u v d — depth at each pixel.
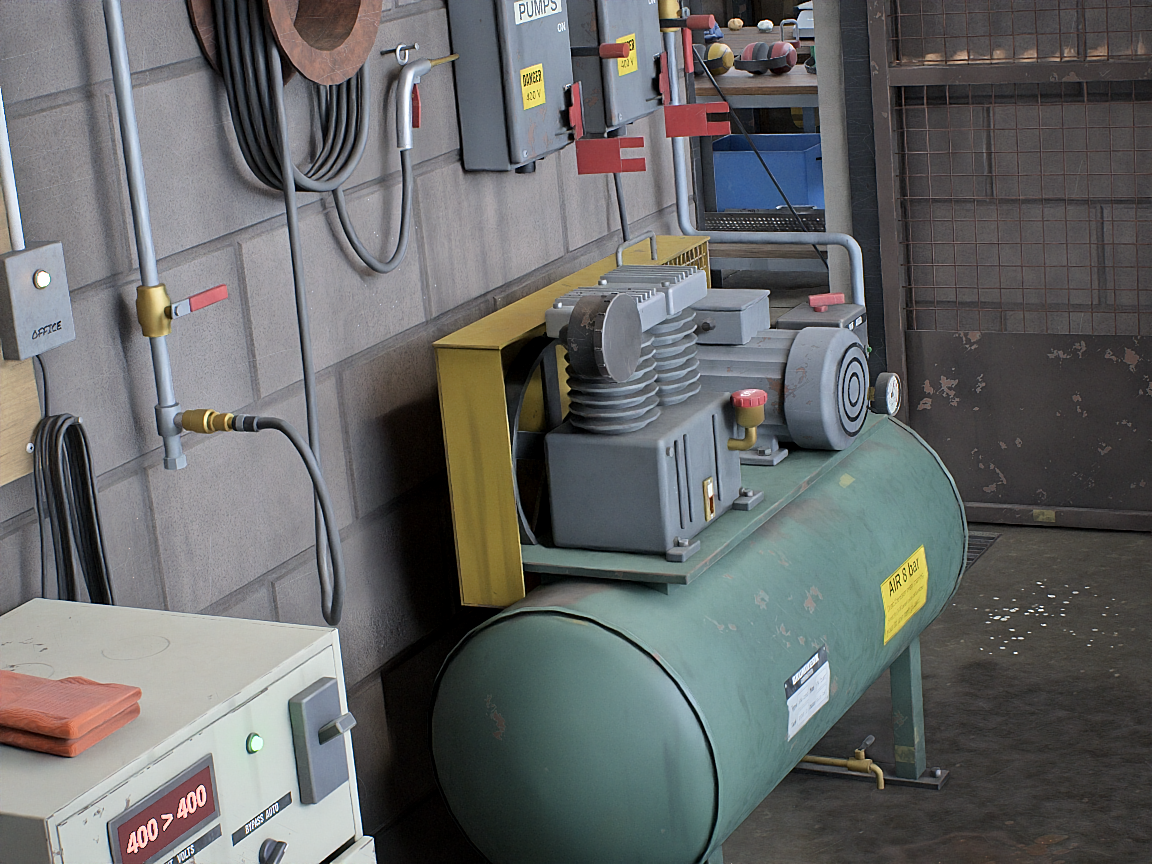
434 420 3.670
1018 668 4.600
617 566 3.320
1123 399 5.216
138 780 2.318
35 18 2.812
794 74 5.908
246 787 2.480
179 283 3.083
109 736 2.376
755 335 3.761
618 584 3.335
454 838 3.784
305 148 3.324
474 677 3.286
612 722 3.179
